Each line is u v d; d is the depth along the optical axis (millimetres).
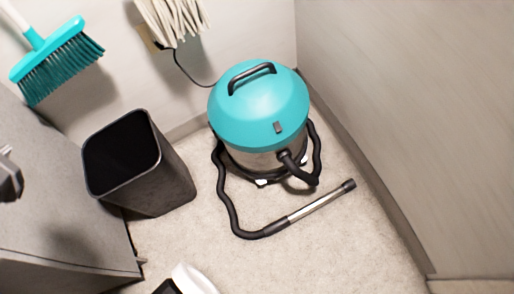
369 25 581
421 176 662
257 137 751
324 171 1075
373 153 894
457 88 409
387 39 547
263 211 1045
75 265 584
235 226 1005
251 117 728
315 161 1064
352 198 1009
